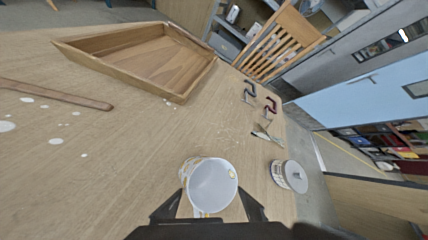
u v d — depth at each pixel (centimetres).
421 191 98.1
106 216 12.8
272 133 38.5
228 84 41.4
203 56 41.5
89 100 16.6
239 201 20.9
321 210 118.1
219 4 125.0
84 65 19.7
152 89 22.0
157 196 15.7
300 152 159.3
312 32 60.5
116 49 24.5
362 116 149.1
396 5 110.7
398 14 115.1
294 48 68.3
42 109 14.7
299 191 23.8
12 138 12.4
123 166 15.7
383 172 330.0
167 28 35.1
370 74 111.5
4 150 11.8
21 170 11.7
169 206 9.3
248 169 25.7
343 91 134.1
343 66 171.7
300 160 148.5
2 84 13.2
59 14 89.5
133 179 15.5
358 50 149.5
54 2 93.0
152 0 159.2
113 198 13.7
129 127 18.5
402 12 113.3
